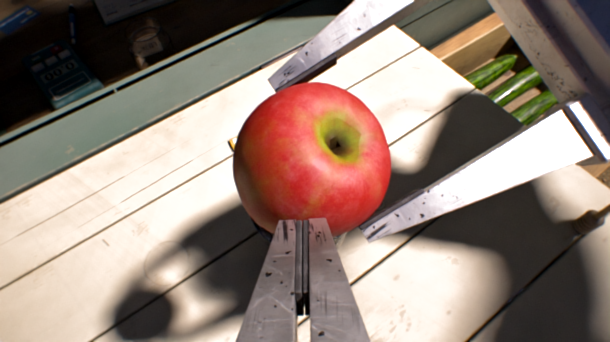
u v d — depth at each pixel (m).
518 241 0.433
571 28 0.153
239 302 0.408
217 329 0.394
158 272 0.427
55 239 0.451
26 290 0.421
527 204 0.457
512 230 0.440
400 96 0.551
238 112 0.545
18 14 0.838
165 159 0.506
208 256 0.435
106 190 0.484
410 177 0.481
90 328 0.398
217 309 0.405
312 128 0.143
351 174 0.143
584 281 0.408
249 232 0.449
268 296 0.104
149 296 0.413
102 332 0.397
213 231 0.451
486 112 0.532
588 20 0.145
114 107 0.558
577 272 0.413
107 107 0.559
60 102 0.668
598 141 0.154
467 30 0.978
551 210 0.452
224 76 0.585
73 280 0.425
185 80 0.583
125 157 0.510
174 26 0.804
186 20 0.813
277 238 0.125
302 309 0.110
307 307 0.110
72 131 0.537
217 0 0.846
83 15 0.832
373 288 0.411
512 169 0.159
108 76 0.732
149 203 0.476
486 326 0.388
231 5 0.836
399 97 0.550
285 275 0.111
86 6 0.849
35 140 0.531
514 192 0.466
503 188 0.159
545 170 0.157
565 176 0.475
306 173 0.137
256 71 0.600
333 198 0.140
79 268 0.432
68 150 0.520
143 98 0.566
